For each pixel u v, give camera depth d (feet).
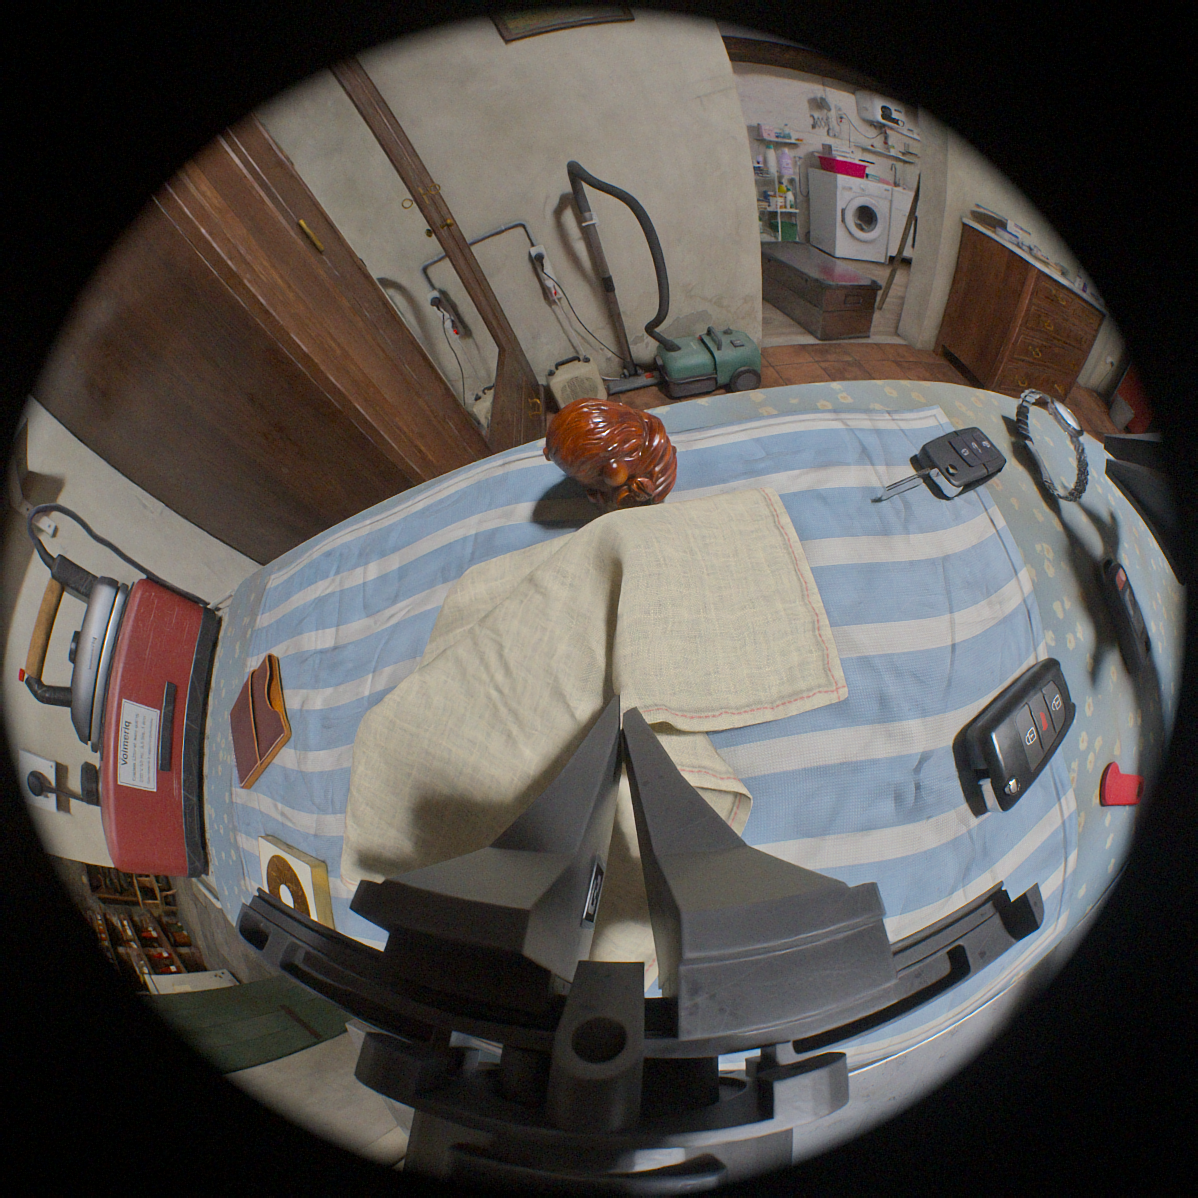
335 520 1.918
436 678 0.479
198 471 1.211
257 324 0.739
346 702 0.589
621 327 4.052
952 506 0.401
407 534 0.699
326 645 0.662
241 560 1.993
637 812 0.252
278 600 0.797
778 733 0.389
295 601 0.763
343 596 0.699
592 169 2.102
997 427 0.406
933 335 3.430
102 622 0.517
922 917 0.218
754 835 0.350
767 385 4.252
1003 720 0.241
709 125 1.418
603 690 0.416
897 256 2.988
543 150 1.822
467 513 0.666
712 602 0.425
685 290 3.680
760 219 5.727
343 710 0.585
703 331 4.288
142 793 0.466
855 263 5.397
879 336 4.133
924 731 0.322
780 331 4.683
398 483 1.761
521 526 0.614
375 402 1.368
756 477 0.524
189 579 1.519
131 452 0.832
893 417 0.489
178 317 0.487
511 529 0.619
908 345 3.903
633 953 0.320
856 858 0.295
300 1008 1.824
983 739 0.251
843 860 0.300
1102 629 0.200
